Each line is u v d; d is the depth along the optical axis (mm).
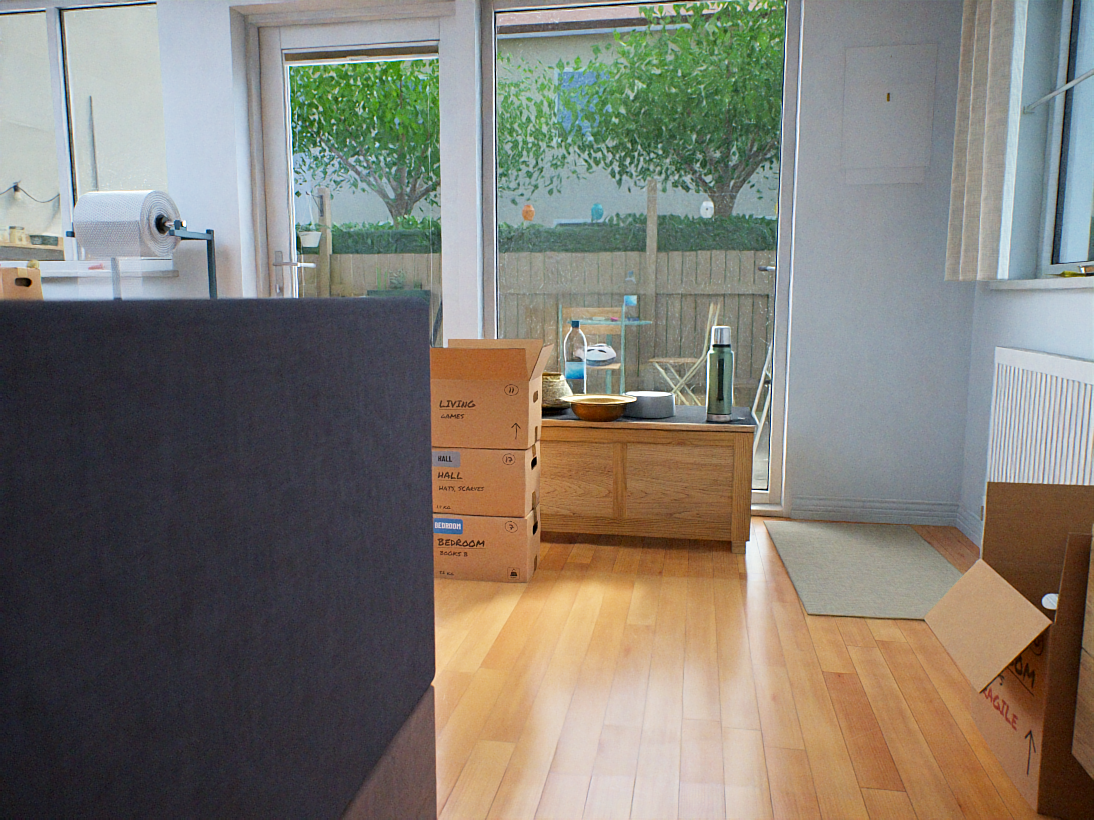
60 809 519
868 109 3115
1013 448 2466
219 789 695
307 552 843
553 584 2594
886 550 2922
